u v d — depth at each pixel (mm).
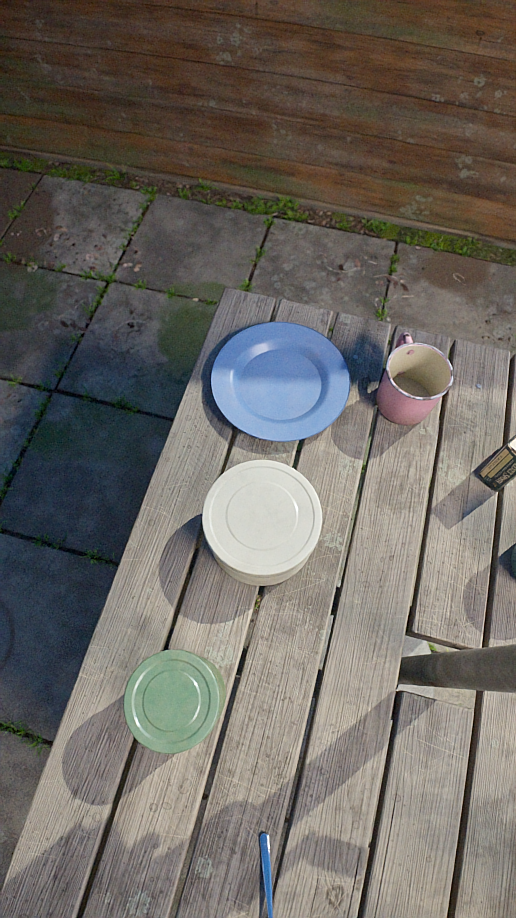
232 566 530
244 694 552
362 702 548
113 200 1858
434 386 669
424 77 1356
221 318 748
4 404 1525
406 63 1337
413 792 514
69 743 532
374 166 1637
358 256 1749
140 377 1561
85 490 1419
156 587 597
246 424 661
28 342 1613
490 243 1792
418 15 1228
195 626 580
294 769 524
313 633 576
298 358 714
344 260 1742
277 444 668
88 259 1746
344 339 733
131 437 1482
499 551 613
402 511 632
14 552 1350
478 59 1281
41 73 1636
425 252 1757
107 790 515
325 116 1531
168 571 604
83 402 1528
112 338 1617
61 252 1763
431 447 666
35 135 1874
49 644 1259
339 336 735
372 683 555
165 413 1512
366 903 477
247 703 548
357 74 1396
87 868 488
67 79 1634
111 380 1557
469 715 542
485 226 1721
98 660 565
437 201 1690
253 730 538
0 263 1745
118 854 493
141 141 1787
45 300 1679
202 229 1801
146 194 1873
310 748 531
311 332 716
